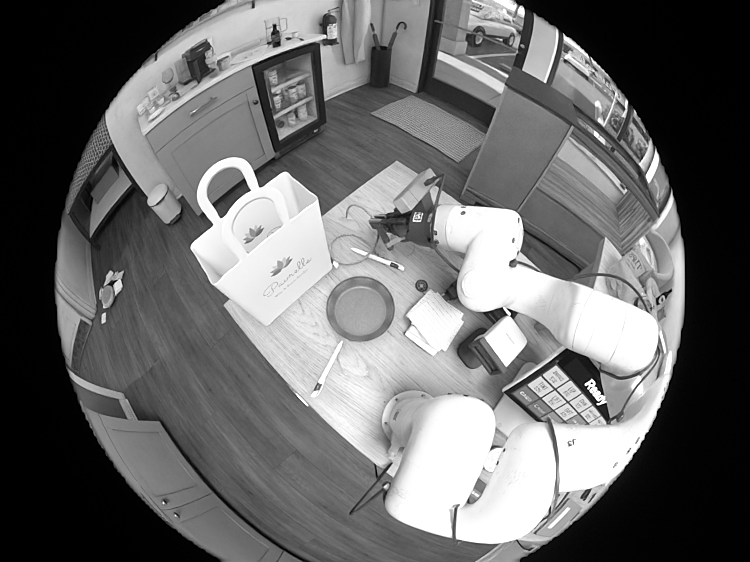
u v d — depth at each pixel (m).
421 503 0.199
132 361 1.185
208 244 0.403
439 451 0.224
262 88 1.182
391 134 1.938
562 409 0.355
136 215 1.632
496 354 0.380
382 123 1.999
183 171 1.182
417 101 2.176
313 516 0.949
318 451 1.106
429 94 2.260
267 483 1.011
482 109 1.991
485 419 0.237
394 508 0.210
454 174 1.785
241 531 0.709
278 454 1.085
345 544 0.872
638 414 0.122
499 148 1.214
